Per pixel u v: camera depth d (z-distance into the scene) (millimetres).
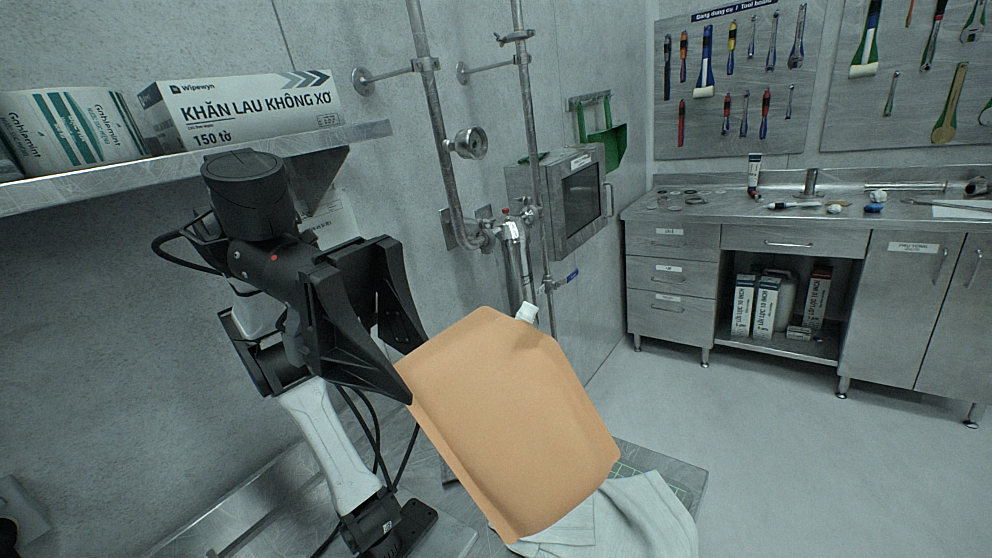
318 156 738
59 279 576
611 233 2140
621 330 2477
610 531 649
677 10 2049
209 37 672
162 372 686
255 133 597
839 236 1643
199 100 542
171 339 689
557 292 1758
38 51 532
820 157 1969
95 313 610
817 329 2107
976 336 1529
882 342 1711
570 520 668
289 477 813
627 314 2389
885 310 1658
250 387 802
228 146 510
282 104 617
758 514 1509
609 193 2047
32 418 574
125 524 675
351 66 874
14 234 537
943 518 1400
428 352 347
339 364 344
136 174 445
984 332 1512
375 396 956
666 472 748
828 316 2238
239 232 325
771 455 1722
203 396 739
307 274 294
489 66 1073
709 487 1636
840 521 1443
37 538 595
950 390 1646
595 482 369
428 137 1070
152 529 706
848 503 1494
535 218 1120
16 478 570
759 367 2219
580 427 368
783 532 1439
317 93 652
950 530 1363
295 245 353
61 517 612
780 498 1551
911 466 1584
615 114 1971
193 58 659
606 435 388
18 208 383
